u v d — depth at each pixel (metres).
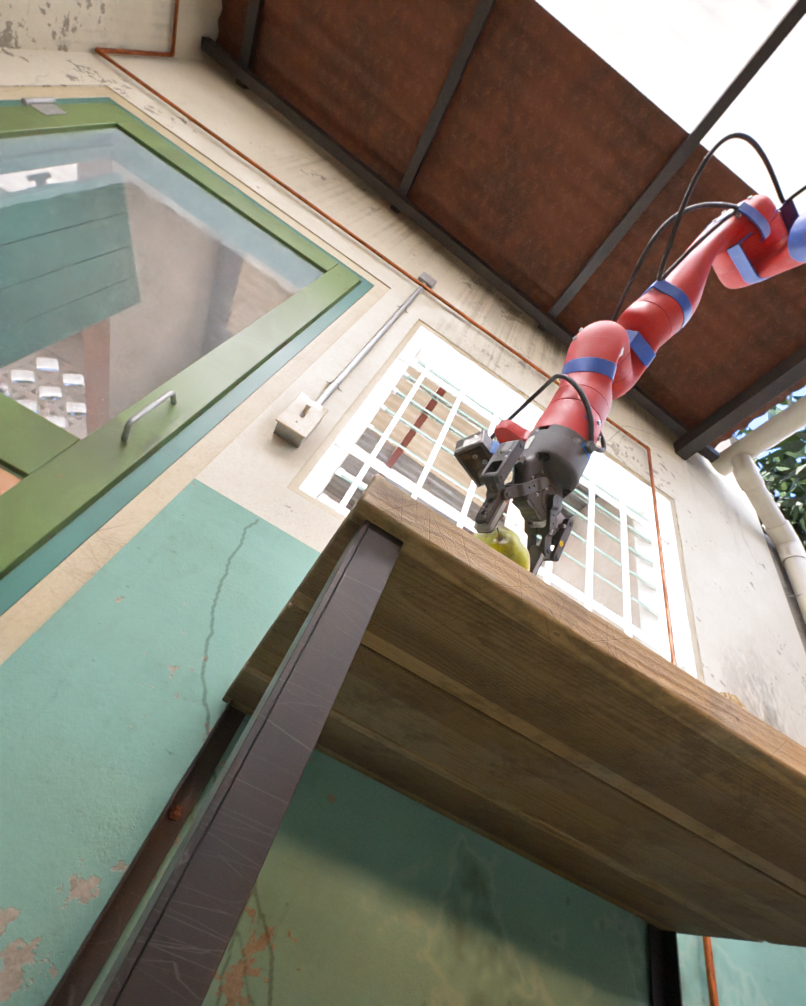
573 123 1.618
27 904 0.465
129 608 0.656
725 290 1.724
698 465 2.031
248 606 0.739
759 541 1.885
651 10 1.407
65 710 0.562
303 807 0.623
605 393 0.556
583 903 0.732
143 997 0.148
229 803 0.186
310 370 1.133
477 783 0.563
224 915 0.167
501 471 0.457
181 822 0.549
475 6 1.544
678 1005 0.685
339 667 0.239
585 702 0.372
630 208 1.681
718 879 0.541
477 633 0.353
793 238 0.580
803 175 1.486
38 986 0.441
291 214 1.526
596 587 2.514
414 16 1.625
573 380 0.548
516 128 1.697
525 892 0.699
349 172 1.978
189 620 0.685
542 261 1.904
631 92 1.519
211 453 0.870
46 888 0.477
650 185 1.602
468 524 1.132
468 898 0.658
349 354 1.247
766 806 0.398
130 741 0.575
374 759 0.615
